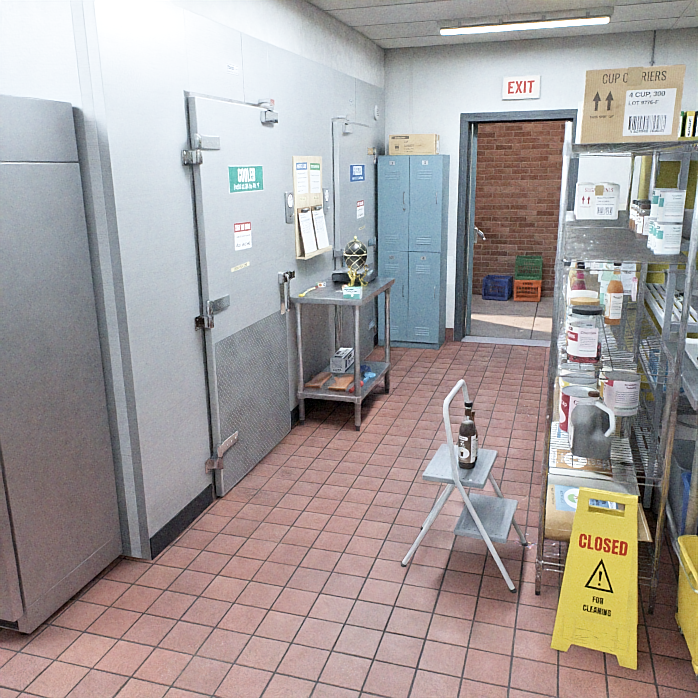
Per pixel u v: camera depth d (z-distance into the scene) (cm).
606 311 319.1
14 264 237.8
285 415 441.8
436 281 634.0
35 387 251.1
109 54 259.2
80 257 269.9
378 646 252.6
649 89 237.0
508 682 234.6
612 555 240.4
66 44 256.7
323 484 380.7
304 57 445.8
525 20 495.1
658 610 270.8
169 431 316.8
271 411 419.1
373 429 458.1
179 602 279.2
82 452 278.7
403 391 534.0
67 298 264.3
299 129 445.4
